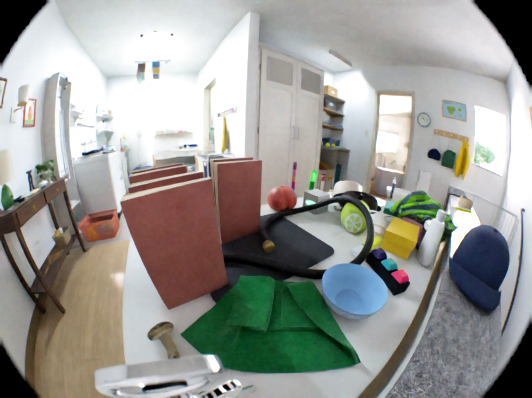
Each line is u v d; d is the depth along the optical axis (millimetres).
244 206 391
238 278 290
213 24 1551
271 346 176
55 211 1017
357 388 107
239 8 1239
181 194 184
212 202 213
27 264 442
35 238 625
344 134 3390
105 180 1689
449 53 784
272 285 255
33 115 488
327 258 351
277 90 1902
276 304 239
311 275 286
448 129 1551
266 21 1538
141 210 160
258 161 376
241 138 2008
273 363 154
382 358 136
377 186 3499
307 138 2405
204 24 1519
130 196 156
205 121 3397
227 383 76
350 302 234
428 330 111
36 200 528
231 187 355
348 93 3012
